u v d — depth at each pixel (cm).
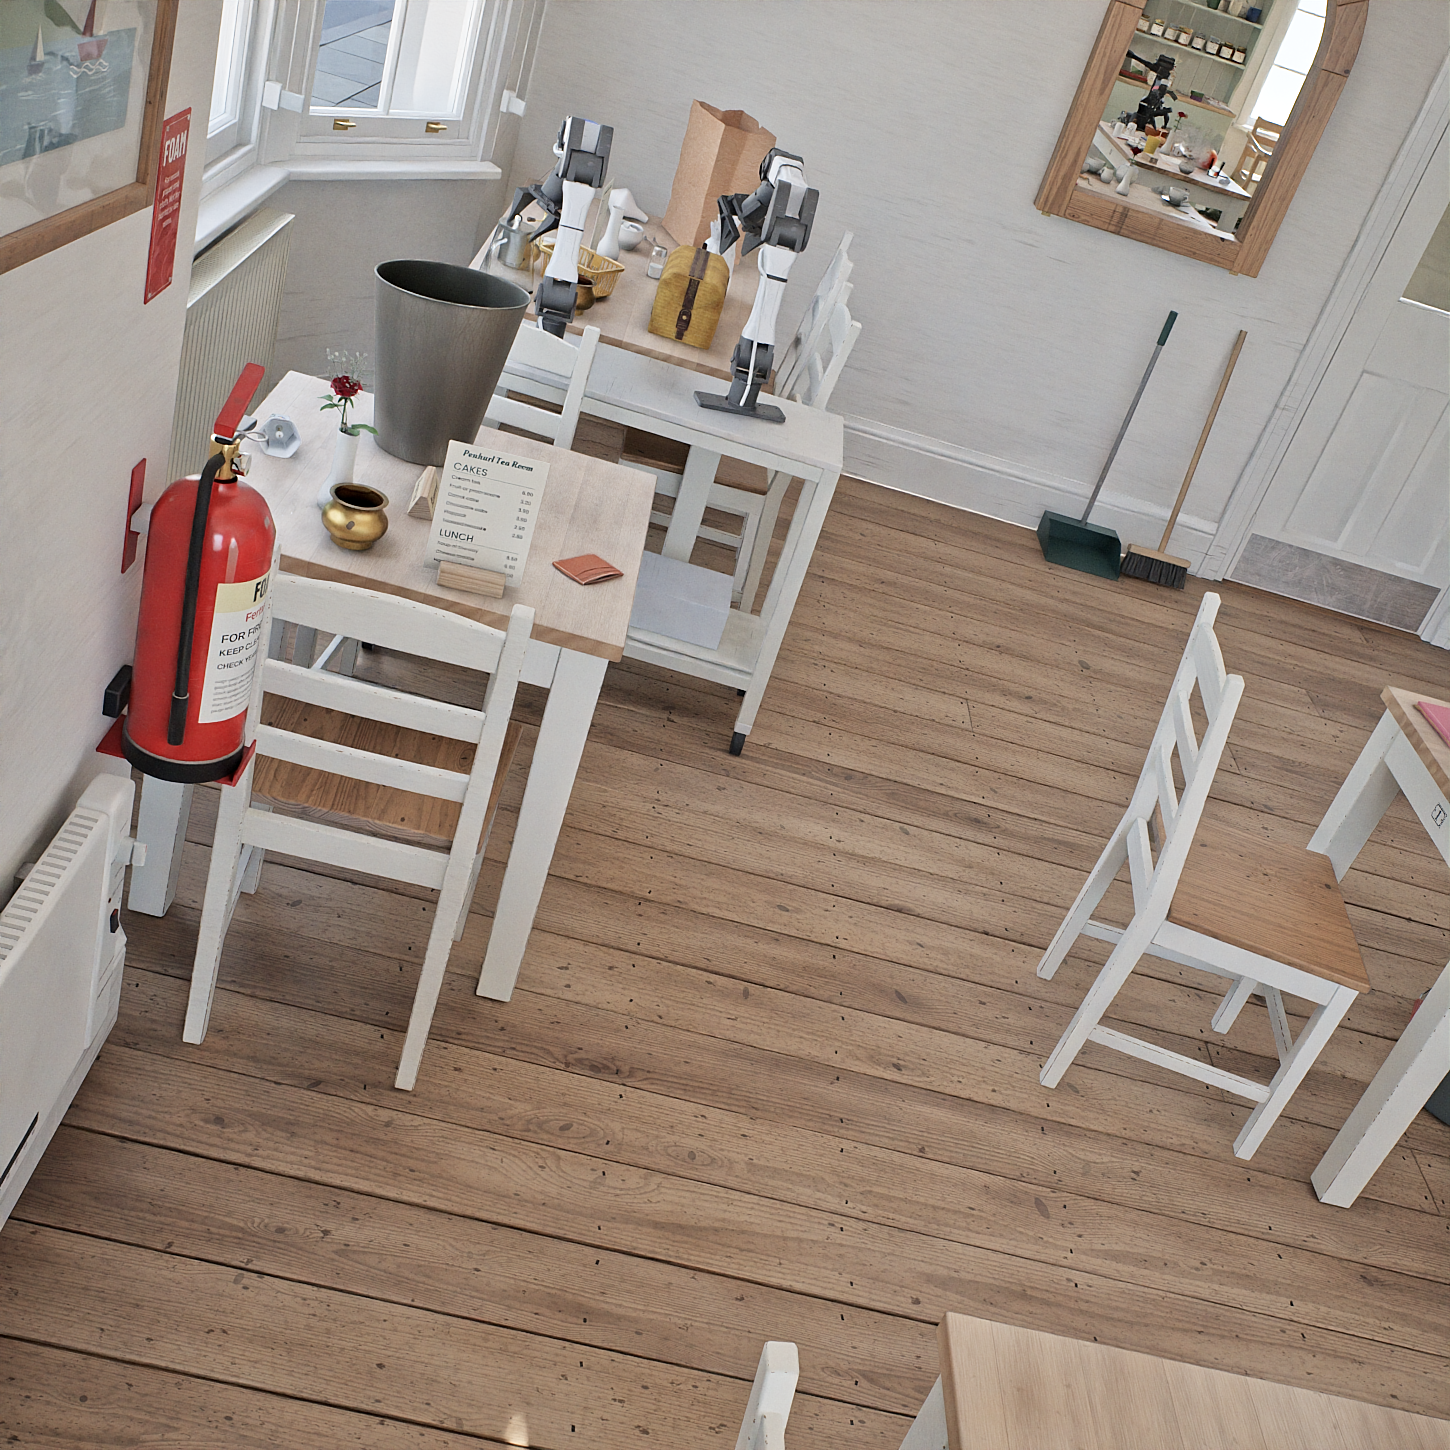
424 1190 241.0
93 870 190.5
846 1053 295.2
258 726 224.6
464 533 240.1
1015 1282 259.5
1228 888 293.4
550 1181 249.4
